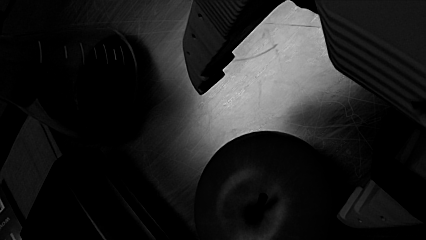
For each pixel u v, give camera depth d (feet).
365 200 0.237
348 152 0.502
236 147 0.405
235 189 0.379
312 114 0.534
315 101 0.533
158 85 0.684
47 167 0.838
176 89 0.662
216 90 0.620
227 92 0.610
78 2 0.839
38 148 0.865
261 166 0.375
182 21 0.668
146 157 0.685
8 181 0.948
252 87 0.587
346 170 0.501
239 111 0.596
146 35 0.710
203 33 0.248
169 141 0.661
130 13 0.739
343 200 0.499
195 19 0.244
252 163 0.379
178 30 0.671
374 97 0.488
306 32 0.547
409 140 0.196
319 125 0.528
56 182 0.596
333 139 0.515
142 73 0.707
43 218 0.609
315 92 0.534
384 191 0.187
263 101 0.576
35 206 0.624
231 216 0.378
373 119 0.486
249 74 0.592
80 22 0.825
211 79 0.348
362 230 0.479
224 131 0.607
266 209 0.367
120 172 0.717
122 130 0.722
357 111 0.499
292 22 0.560
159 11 0.699
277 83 0.566
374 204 0.206
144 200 0.681
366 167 0.486
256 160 0.380
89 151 0.659
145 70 0.703
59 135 0.831
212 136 0.617
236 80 0.603
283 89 0.561
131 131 0.709
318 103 0.531
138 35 0.721
